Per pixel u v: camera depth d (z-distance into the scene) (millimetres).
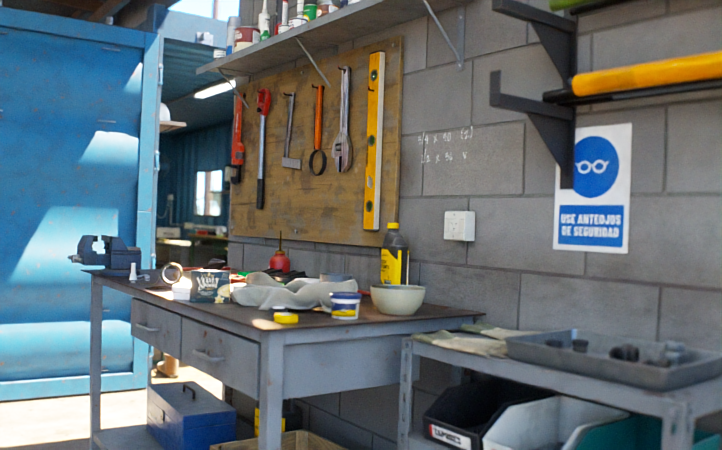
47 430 3287
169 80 6351
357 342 1703
